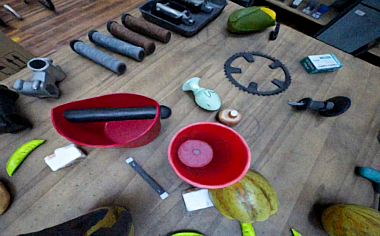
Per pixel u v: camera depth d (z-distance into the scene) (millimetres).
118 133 241
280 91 312
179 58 320
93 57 269
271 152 265
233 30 342
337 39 1499
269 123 285
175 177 234
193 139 249
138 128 248
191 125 166
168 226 210
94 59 272
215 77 311
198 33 352
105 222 150
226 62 326
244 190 158
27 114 245
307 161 266
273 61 345
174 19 329
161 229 208
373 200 253
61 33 1366
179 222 213
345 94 331
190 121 270
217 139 213
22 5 1438
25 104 251
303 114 301
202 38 348
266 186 165
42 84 222
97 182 220
